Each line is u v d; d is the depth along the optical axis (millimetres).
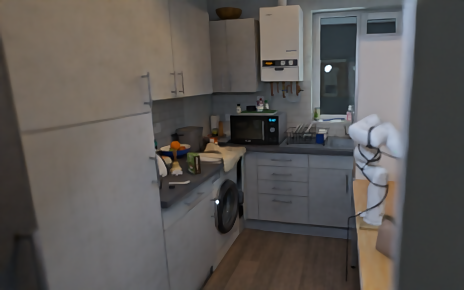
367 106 2082
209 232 2053
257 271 2265
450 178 423
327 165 2559
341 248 2555
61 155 951
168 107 2472
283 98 3122
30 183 858
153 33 1770
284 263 2360
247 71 2826
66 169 969
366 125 1306
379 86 2039
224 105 3290
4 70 755
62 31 945
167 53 1919
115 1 1160
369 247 1301
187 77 2176
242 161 2676
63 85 952
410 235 452
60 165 948
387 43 1977
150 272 1414
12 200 779
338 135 3060
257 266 2327
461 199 425
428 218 441
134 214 1296
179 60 2063
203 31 2405
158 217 1470
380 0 2746
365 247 1301
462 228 432
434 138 418
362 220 1526
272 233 2832
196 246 1868
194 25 2257
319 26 3031
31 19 852
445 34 391
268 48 2770
